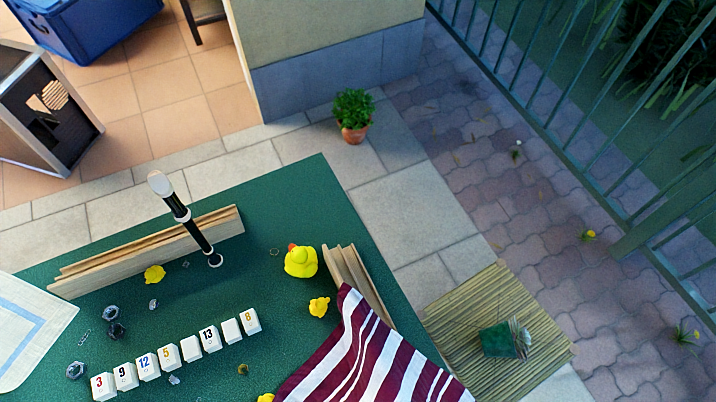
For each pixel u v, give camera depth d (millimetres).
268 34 1595
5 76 1442
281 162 1843
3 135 1580
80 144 1813
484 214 1716
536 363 1080
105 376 770
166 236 903
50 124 1924
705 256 1626
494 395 1041
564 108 2017
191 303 871
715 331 1345
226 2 1519
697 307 1373
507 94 1862
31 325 844
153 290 884
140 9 2264
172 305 868
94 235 1656
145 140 1901
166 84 2082
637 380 1396
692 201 1241
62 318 852
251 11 1492
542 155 1871
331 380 795
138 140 1901
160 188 652
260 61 1677
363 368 771
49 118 1907
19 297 874
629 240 1512
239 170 1820
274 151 1874
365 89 2059
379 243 1646
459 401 778
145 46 2224
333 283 895
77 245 1634
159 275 882
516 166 1840
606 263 1609
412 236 1663
